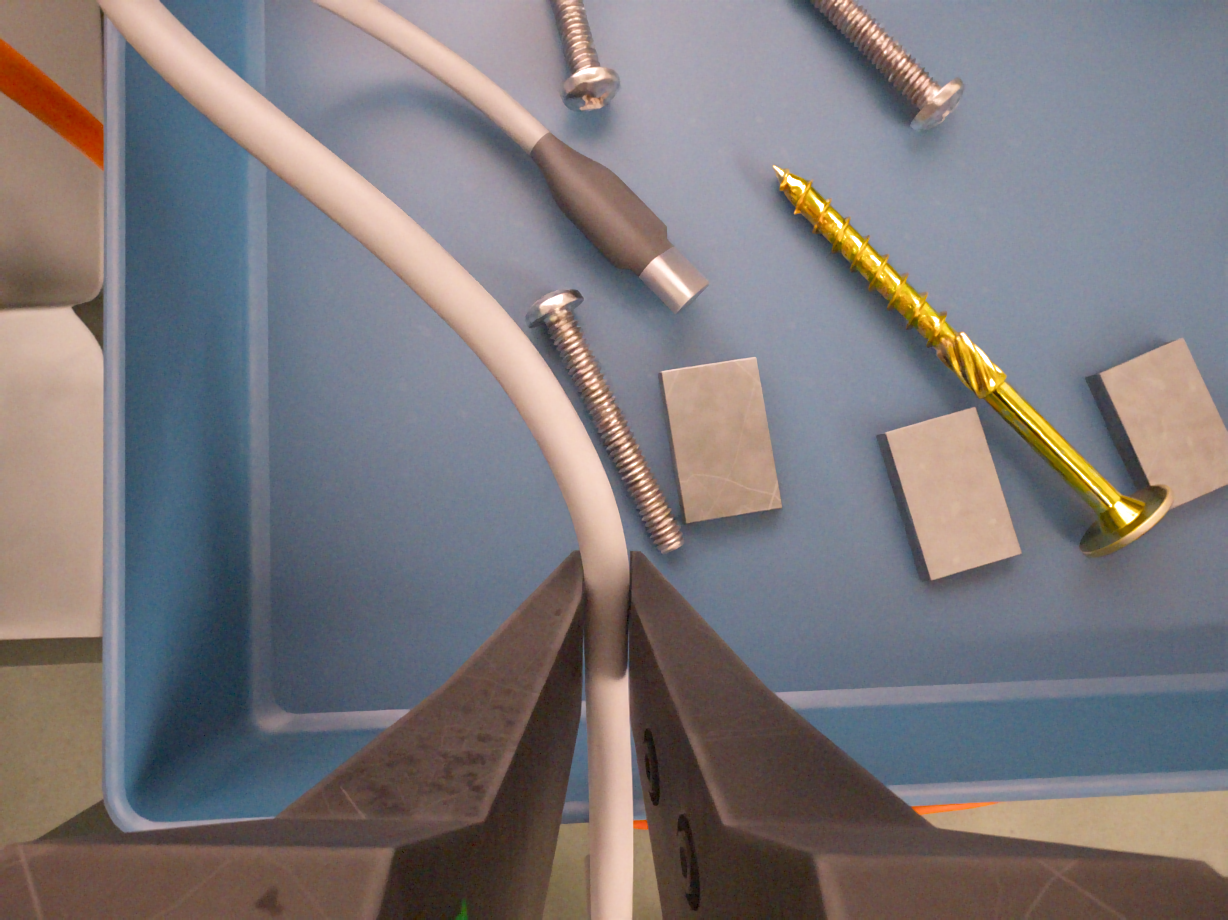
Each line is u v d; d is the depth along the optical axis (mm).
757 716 85
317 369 178
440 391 178
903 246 184
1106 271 186
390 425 177
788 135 185
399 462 177
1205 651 181
